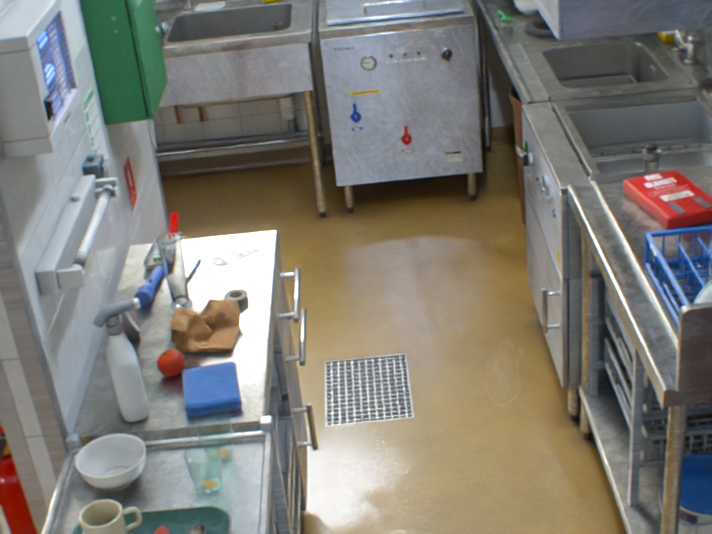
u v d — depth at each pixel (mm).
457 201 5237
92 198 2696
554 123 3665
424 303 4450
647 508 2983
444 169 5104
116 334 2332
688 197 3000
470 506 3366
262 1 5306
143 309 2837
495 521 3295
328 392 3975
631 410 2868
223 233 5181
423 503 3400
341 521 3364
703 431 2918
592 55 4360
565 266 3356
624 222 2999
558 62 4369
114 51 2977
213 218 5334
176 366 2522
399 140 5029
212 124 5704
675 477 2461
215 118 5689
